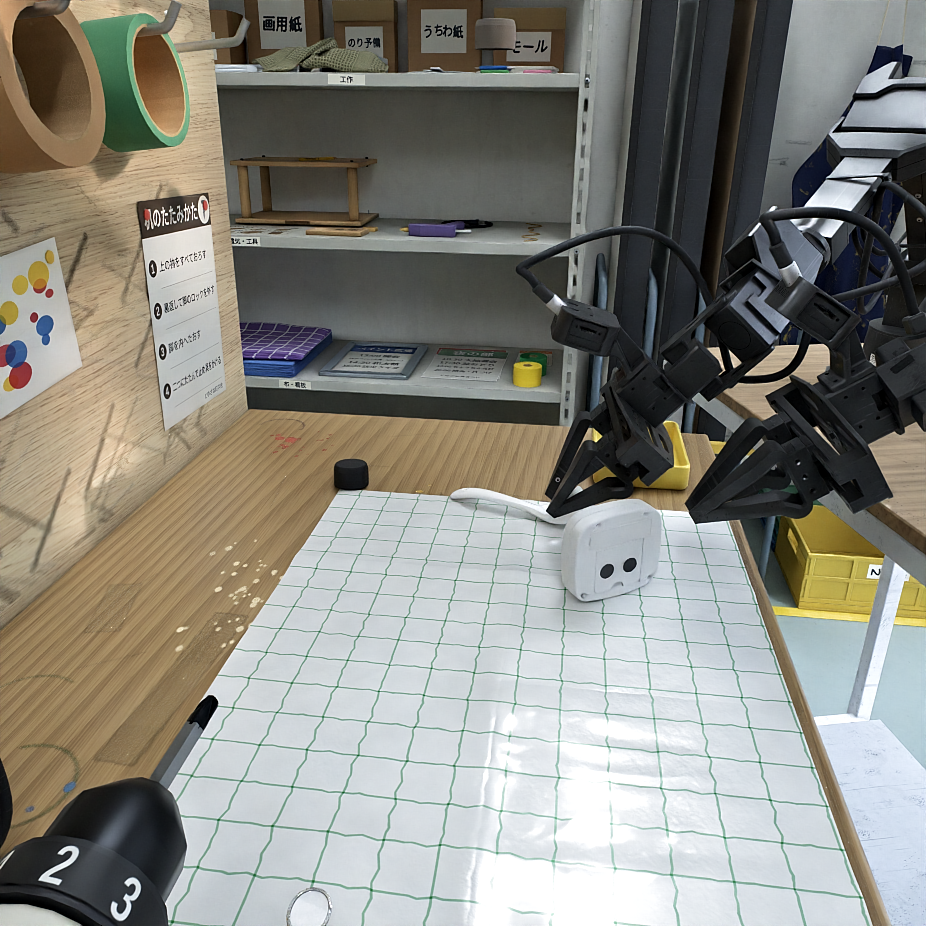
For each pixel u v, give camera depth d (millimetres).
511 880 391
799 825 424
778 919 374
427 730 486
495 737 479
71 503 656
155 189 755
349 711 500
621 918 374
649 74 1842
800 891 386
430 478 820
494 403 2707
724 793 443
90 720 493
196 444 872
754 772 457
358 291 2624
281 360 2303
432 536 706
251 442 904
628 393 660
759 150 1870
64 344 632
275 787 444
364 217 2386
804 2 2164
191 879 391
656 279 2216
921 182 867
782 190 2344
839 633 2065
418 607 605
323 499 774
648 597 620
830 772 460
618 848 409
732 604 612
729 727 490
